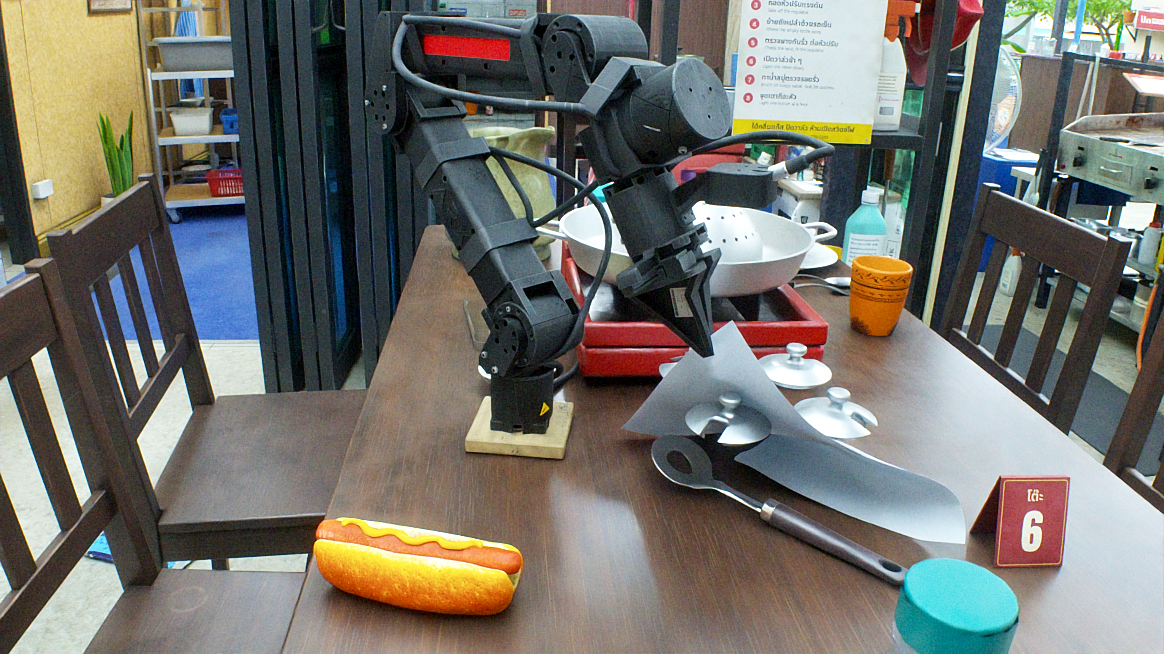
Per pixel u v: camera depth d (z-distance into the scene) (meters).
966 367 1.003
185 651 0.903
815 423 0.656
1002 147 7.795
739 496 0.694
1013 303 1.394
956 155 2.838
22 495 1.934
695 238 0.630
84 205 4.184
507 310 0.734
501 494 0.709
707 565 0.624
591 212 1.076
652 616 0.568
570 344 0.747
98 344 1.039
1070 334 3.265
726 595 0.591
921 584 0.220
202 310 3.198
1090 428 2.462
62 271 0.994
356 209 2.326
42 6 3.673
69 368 0.900
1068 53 3.226
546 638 0.544
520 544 0.643
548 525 0.668
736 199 0.585
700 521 0.680
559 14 0.614
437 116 0.781
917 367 0.999
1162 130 3.285
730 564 0.626
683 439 0.758
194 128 4.398
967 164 2.883
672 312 0.653
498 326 0.744
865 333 1.098
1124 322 3.023
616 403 0.882
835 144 1.648
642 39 0.631
